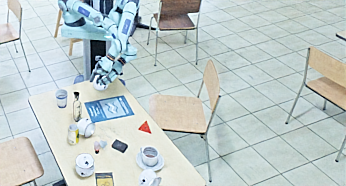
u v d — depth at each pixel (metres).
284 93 3.905
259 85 4.027
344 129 3.459
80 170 2.182
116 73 2.589
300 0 5.734
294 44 4.692
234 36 4.900
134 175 2.205
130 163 2.280
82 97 2.821
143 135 2.471
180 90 3.994
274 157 3.206
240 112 3.681
